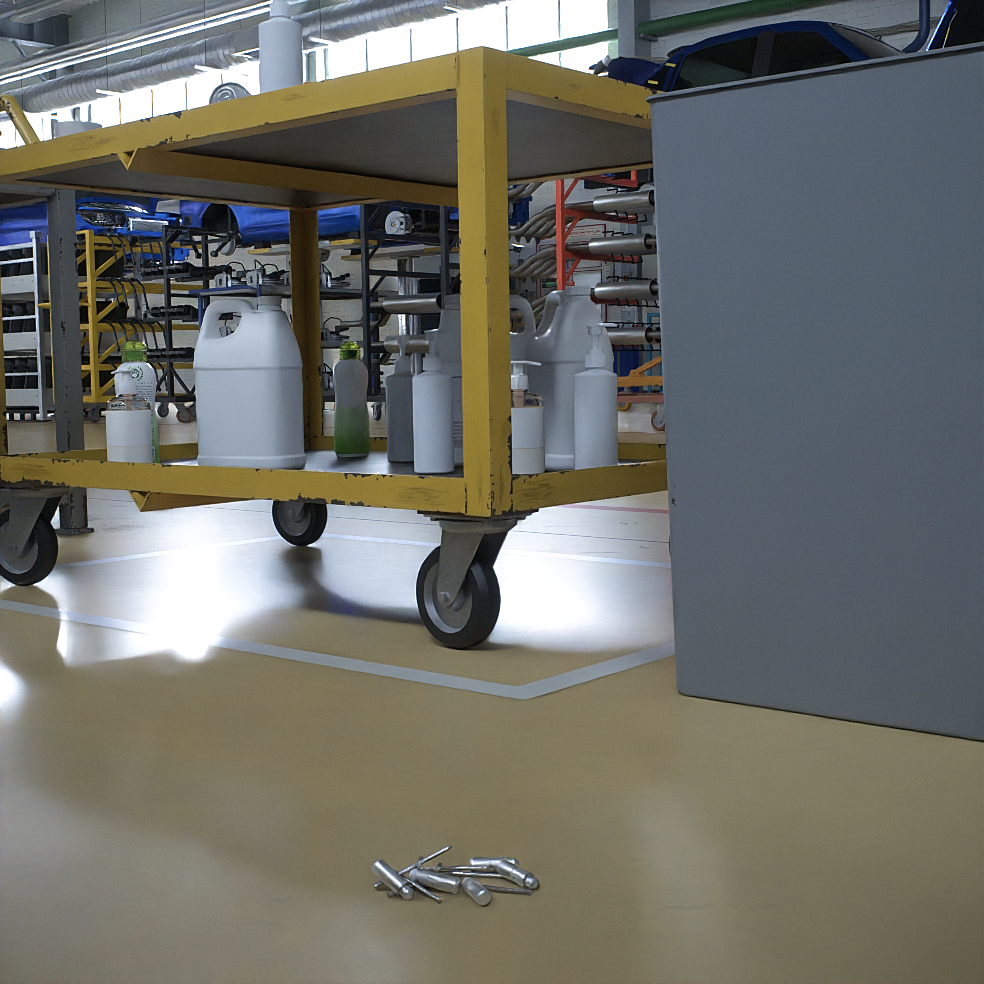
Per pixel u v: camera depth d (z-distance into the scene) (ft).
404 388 8.587
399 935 3.123
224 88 6.946
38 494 8.279
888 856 3.562
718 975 2.884
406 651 6.307
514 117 6.644
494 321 5.869
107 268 42.475
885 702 4.813
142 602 7.799
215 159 7.612
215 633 6.826
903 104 4.558
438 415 7.544
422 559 9.383
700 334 5.137
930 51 4.469
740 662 5.168
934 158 4.510
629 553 9.496
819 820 3.858
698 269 5.114
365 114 6.495
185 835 3.828
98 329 40.883
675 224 5.157
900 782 4.192
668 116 5.129
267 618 7.221
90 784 4.322
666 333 5.232
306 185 8.208
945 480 4.597
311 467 8.333
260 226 47.806
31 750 4.728
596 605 7.439
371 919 3.217
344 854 3.658
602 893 3.352
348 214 45.064
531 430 6.749
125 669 6.019
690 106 5.066
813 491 4.909
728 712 5.087
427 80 5.964
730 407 5.087
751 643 5.130
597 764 4.451
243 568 9.100
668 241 5.183
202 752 4.672
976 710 4.607
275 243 52.382
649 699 5.311
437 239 34.398
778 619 5.049
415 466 7.627
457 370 8.023
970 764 4.362
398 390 8.589
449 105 6.313
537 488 6.156
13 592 8.241
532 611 7.291
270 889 3.416
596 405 7.009
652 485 6.842
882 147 4.619
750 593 5.112
